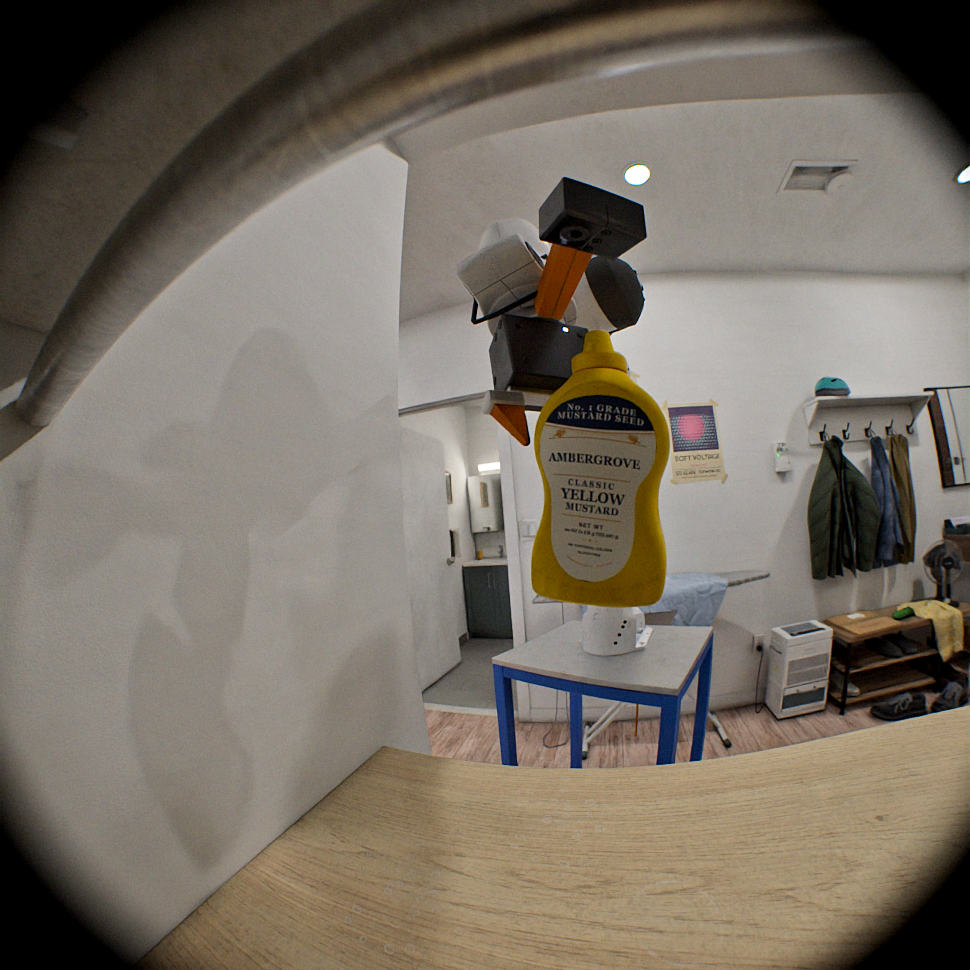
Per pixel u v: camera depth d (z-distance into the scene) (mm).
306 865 204
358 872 206
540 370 264
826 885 126
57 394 101
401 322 2404
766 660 1606
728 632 1698
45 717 106
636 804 280
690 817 239
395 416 619
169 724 182
